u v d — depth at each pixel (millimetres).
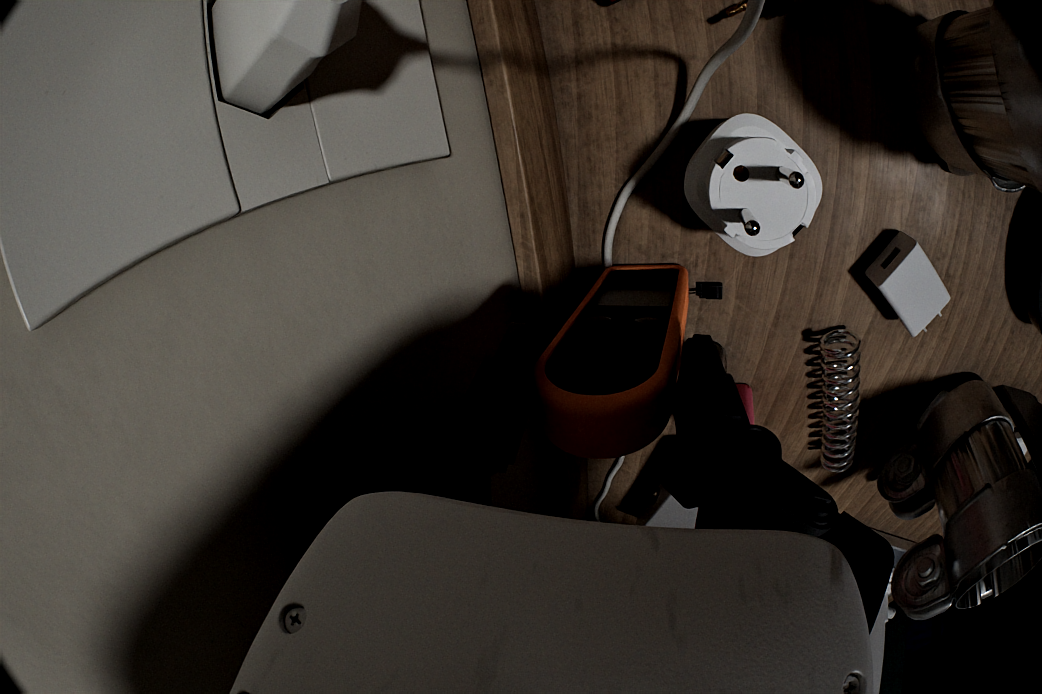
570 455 241
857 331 130
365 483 76
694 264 166
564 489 245
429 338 122
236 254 61
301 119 59
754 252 111
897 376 122
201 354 57
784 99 100
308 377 82
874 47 57
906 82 51
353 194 86
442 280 124
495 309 157
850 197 104
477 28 107
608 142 155
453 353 135
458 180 123
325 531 51
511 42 114
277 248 70
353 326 93
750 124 87
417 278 113
